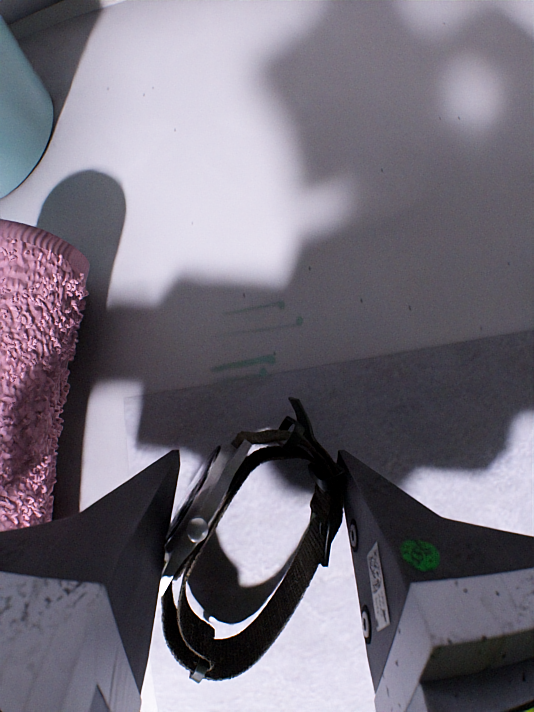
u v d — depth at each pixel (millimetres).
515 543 71
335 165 152
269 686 124
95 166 158
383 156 152
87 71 166
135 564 76
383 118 154
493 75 156
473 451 132
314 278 145
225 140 156
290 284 145
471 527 78
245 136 156
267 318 144
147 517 86
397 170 150
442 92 155
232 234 150
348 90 157
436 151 151
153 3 171
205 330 144
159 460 113
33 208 156
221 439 137
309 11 165
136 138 158
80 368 145
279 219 150
